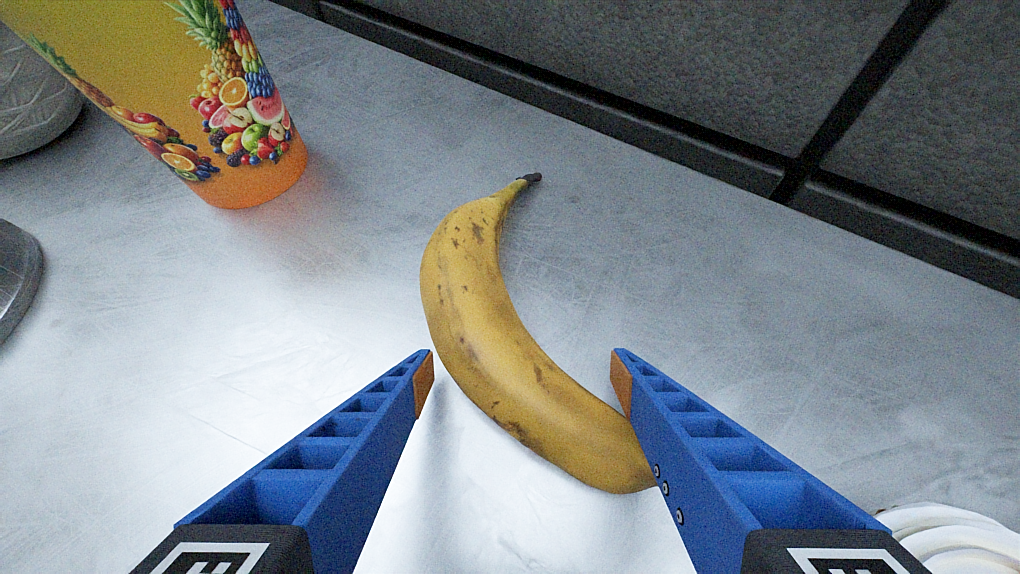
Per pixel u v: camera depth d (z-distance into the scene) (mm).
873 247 195
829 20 169
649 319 181
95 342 186
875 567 57
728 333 176
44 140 249
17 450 163
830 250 195
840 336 173
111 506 151
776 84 197
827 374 165
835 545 61
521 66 290
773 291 185
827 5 166
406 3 294
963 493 142
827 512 72
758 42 189
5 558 144
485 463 153
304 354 179
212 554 61
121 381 176
